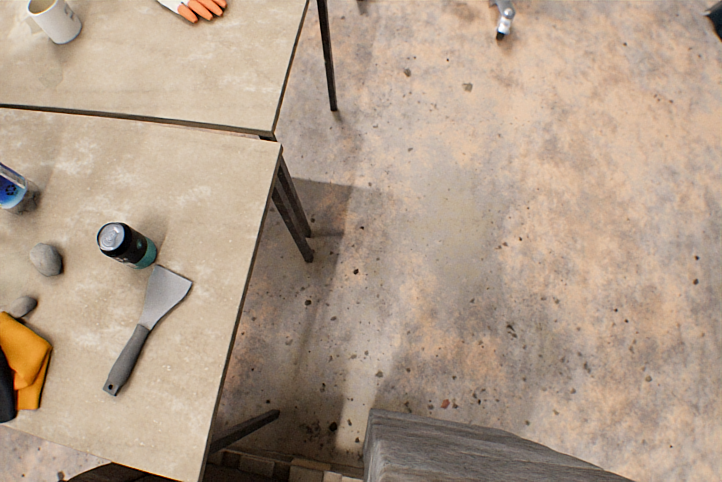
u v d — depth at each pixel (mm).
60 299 710
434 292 1461
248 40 846
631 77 1688
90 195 761
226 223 742
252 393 1382
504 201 1546
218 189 759
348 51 1731
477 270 1479
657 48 1732
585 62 1708
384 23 1768
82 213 752
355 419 1356
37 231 744
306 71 1708
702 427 1319
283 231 1528
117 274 720
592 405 1352
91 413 659
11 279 720
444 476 511
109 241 629
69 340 691
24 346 664
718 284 1450
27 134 801
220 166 771
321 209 1548
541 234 1510
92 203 757
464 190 1559
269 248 1512
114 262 726
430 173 1579
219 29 856
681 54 1725
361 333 1428
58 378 674
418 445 721
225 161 774
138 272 721
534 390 1370
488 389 1374
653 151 1595
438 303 1451
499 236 1511
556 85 1677
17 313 685
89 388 669
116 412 659
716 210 1526
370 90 1679
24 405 659
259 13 865
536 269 1477
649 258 1480
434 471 534
